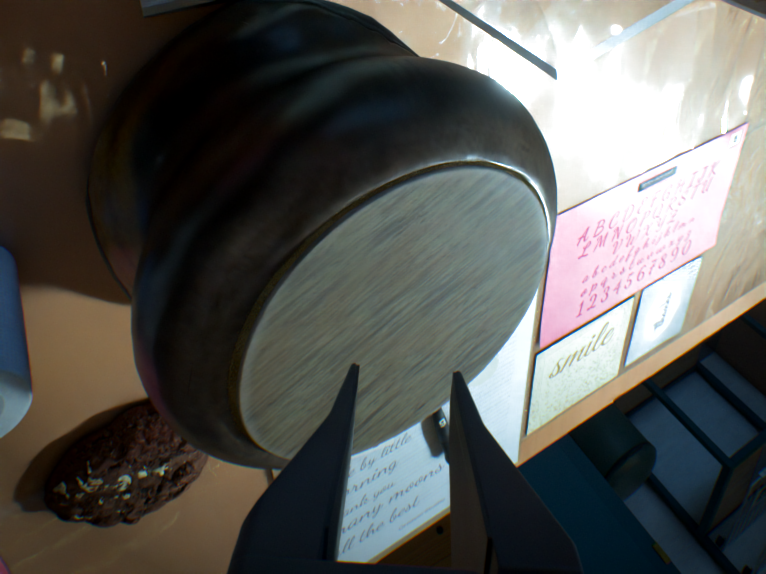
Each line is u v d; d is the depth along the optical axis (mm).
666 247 677
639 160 579
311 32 304
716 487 2133
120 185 292
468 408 215
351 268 251
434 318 292
